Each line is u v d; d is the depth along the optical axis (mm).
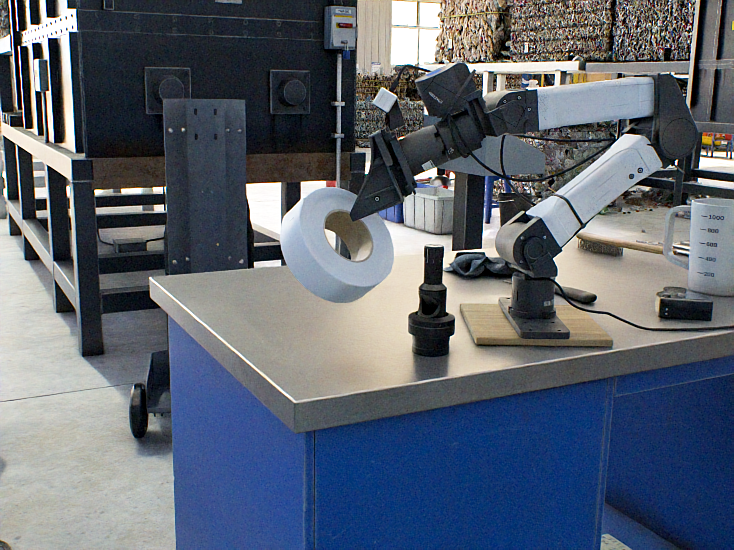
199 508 1472
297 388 1014
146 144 3750
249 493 1214
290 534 1078
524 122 1172
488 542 1175
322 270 1124
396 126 1187
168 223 2917
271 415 1104
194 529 1516
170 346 1560
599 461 1241
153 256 4703
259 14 3860
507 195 7473
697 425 1867
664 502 1973
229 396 1261
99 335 3828
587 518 1253
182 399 1514
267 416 1118
